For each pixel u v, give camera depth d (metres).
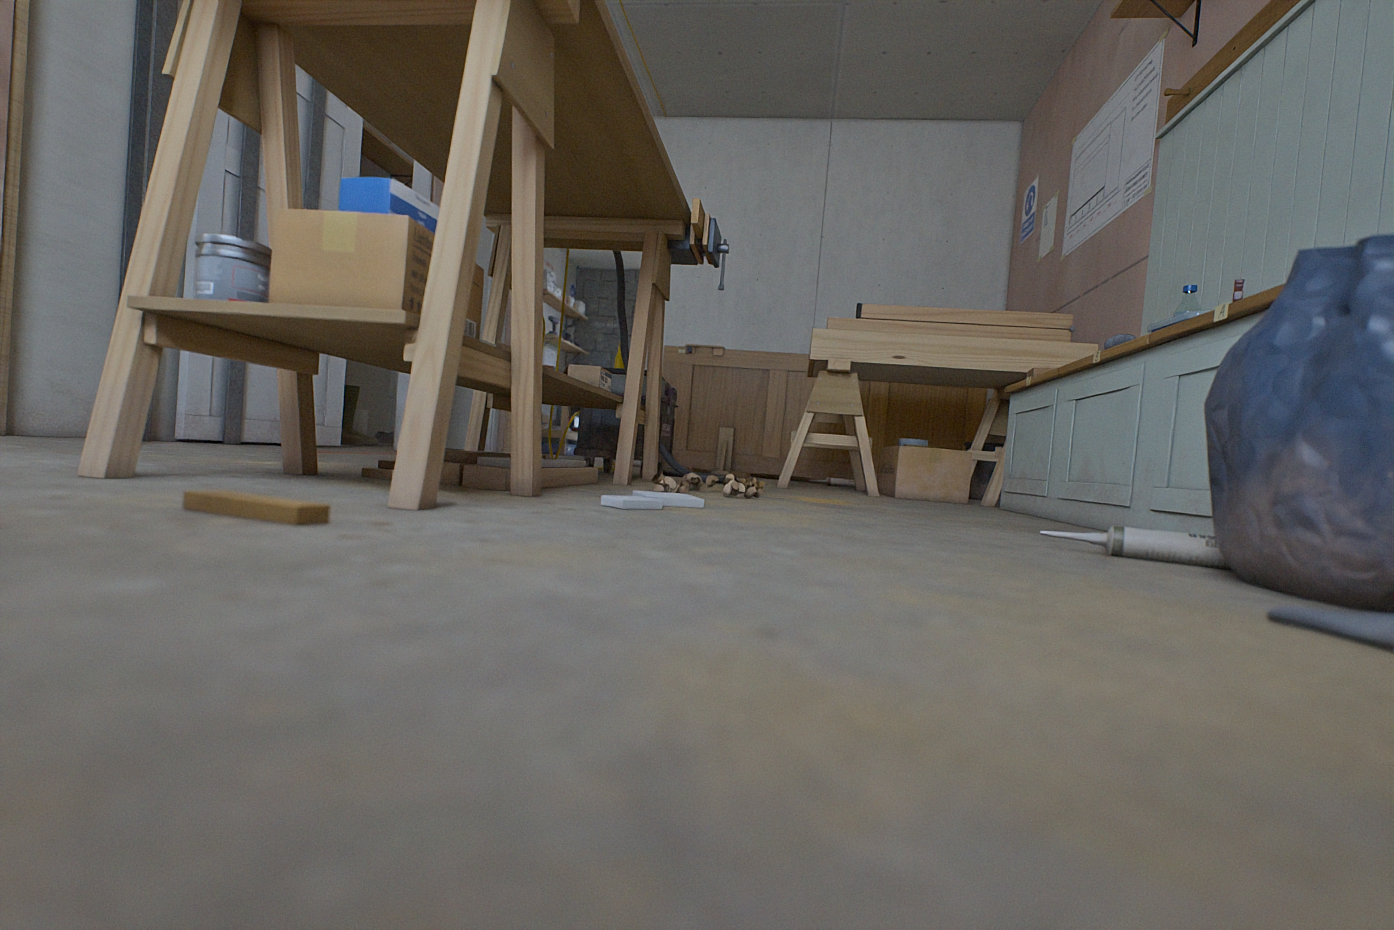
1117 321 2.700
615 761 0.217
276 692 0.249
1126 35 2.848
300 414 1.301
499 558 0.572
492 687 0.273
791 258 4.420
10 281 1.781
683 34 3.636
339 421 3.135
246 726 0.220
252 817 0.170
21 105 1.771
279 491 0.971
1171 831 0.202
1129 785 0.231
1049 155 3.679
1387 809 0.229
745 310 4.468
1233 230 1.983
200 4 1.054
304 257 0.938
